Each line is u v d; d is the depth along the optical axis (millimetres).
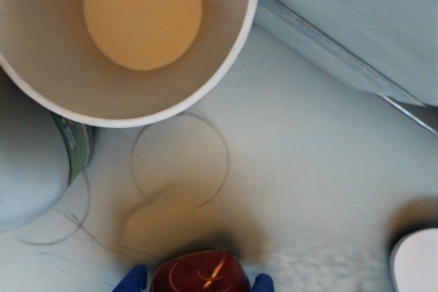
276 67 276
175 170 290
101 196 294
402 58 146
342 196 294
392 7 112
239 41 166
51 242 301
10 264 305
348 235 299
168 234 300
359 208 295
